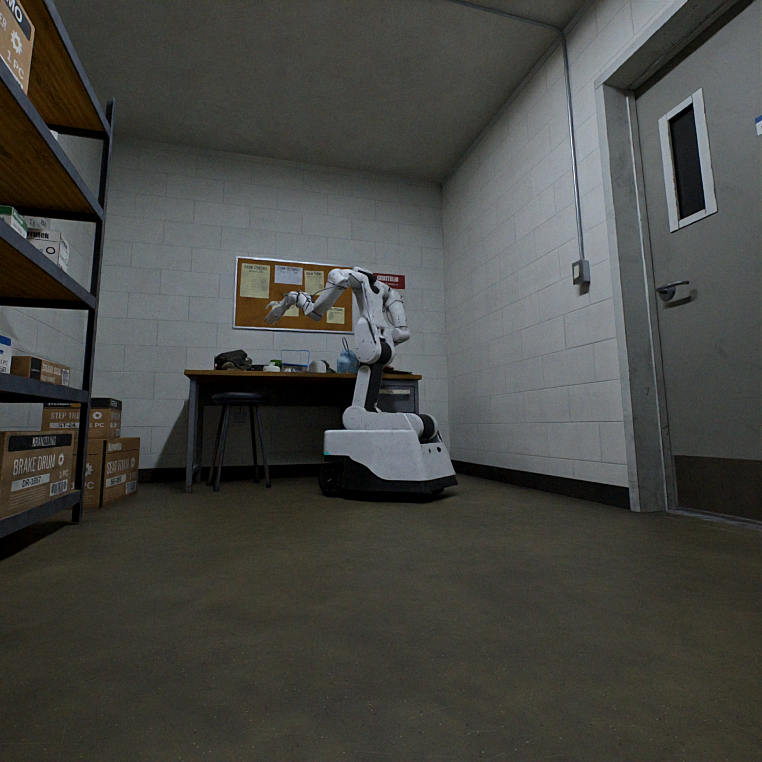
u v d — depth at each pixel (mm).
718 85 1823
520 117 2899
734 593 999
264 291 3513
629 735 549
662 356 2040
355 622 876
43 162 1590
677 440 1955
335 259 3731
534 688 649
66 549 1414
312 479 3256
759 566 1183
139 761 513
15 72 1303
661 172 2070
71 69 1680
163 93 2959
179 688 657
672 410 1983
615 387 2084
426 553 1347
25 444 1364
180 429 3230
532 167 2759
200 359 3333
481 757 515
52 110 1897
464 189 3651
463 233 3648
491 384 3160
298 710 604
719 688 643
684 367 1934
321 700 626
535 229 2714
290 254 3631
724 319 1774
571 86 2432
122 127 3290
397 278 3857
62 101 1845
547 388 2564
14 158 1564
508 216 3007
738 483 1703
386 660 732
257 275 3515
